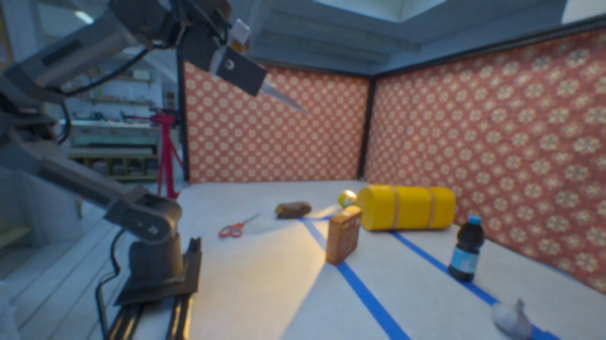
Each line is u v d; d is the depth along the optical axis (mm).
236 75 359
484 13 2108
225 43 387
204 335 389
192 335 388
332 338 399
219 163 1236
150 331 390
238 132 1221
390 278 566
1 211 1838
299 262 606
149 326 399
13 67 323
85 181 385
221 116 1176
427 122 1053
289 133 1311
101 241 2049
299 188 1258
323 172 1436
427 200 795
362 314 454
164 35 359
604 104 560
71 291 1479
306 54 3634
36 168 361
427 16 2236
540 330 444
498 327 444
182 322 377
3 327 982
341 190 1272
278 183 1327
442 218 812
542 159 673
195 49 369
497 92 776
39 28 1698
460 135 900
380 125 1341
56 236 1989
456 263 572
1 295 955
